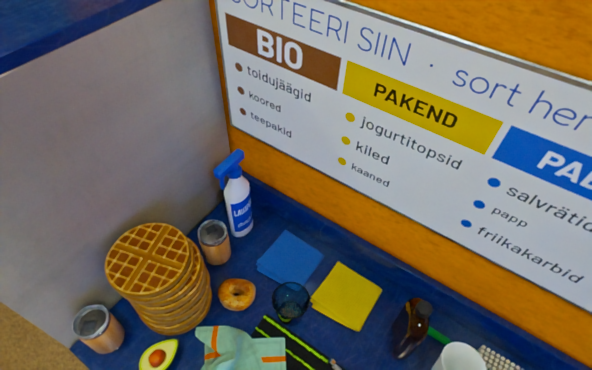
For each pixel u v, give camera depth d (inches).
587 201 22.77
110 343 33.59
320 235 42.63
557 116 20.67
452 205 29.16
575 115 20.12
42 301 30.21
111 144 28.85
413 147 27.75
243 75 33.56
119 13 24.51
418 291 38.47
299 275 40.27
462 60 21.68
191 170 39.12
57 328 33.07
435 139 26.20
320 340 36.46
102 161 28.86
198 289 32.94
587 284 26.64
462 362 32.24
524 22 19.25
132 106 28.88
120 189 31.81
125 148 30.21
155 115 31.32
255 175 44.70
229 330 35.91
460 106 23.56
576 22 18.06
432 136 26.18
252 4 27.86
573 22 18.13
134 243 32.64
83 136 26.45
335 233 40.53
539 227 25.89
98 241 32.42
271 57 30.19
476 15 20.30
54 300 31.25
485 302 35.24
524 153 23.11
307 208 41.68
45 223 27.09
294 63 29.20
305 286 39.96
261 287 39.69
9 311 72.39
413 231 34.68
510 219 26.85
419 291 38.36
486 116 22.99
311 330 37.03
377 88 26.27
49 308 31.19
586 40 18.29
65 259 30.22
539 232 26.15
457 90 23.00
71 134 25.60
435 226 31.74
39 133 23.69
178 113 33.55
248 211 41.14
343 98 28.62
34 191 25.22
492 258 30.30
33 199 25.43
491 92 21.89
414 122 26.30
